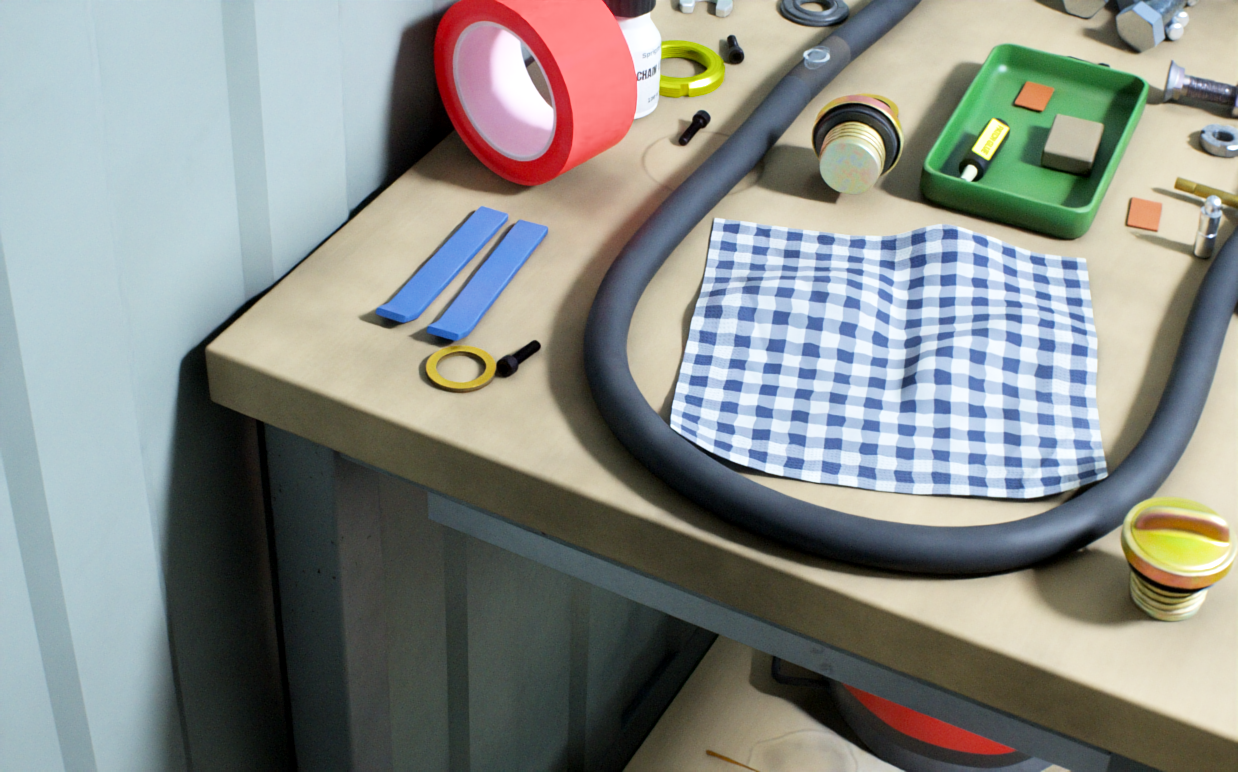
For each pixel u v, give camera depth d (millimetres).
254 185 1085
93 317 987
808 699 1822
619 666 1856
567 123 1143
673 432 998
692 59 1315
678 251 1151
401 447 1040
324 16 1086
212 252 1079
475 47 1196
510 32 1145
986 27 1362
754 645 1106
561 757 1823
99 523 1046
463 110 1205
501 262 1132
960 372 1059
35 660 1048
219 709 1239
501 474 1015
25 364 950
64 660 1061
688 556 982
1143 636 927
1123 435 1037
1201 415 1051
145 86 981
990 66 1291
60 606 1040
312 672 1236
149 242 1025
